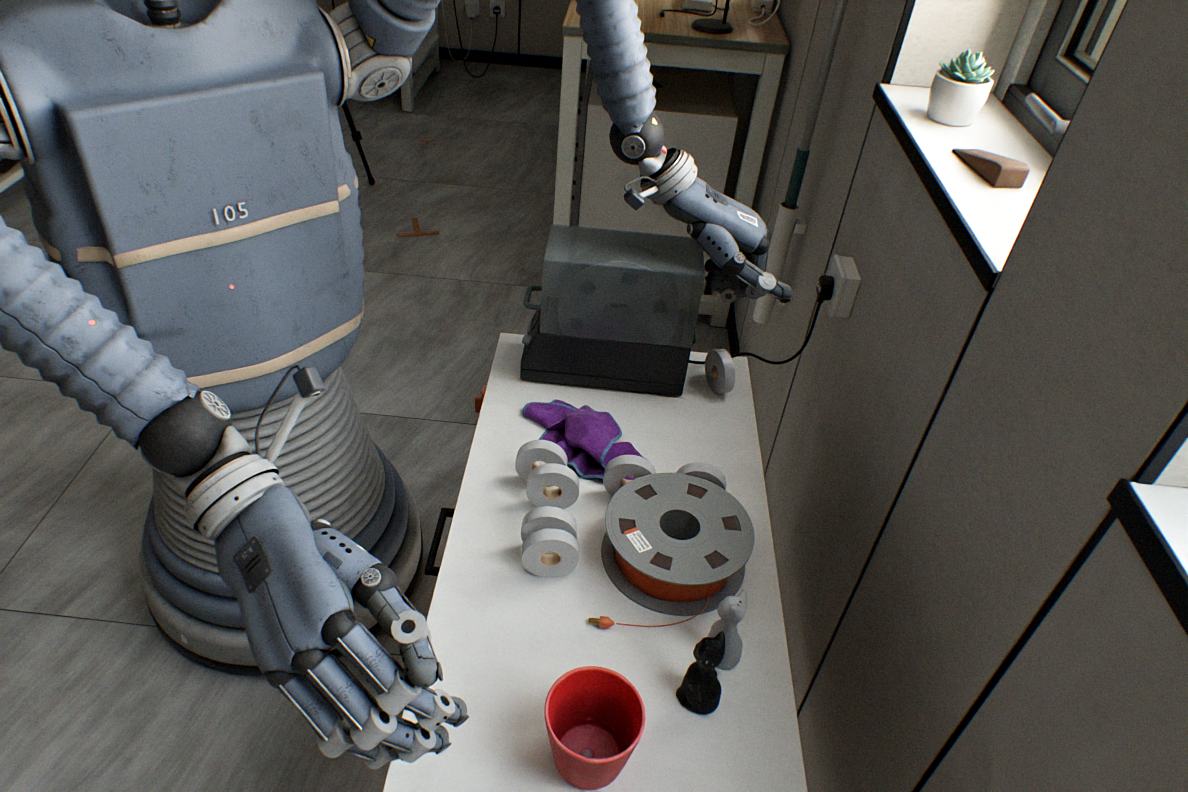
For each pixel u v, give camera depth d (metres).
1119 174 0.721
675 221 2.616
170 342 1.267
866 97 1.483
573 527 1.105
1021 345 0.858
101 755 1.530
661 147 1.221
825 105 1.772
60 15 1.031
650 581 1.075
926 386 1.091
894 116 1.298
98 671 1.659
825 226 1.676
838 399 1.473
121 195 1.111
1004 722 0.819
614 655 1.025
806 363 1.720
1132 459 0.667
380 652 0.678
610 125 2.437
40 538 1.909
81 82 1.069
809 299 1.747
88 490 2.030
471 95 4.277
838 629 1.347
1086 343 0.745
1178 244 0.639
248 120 1.158
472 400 2.377
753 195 2.427
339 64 1.234
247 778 1.512
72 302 0.692
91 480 2.057
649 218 2.618
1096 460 0.713
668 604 1.084
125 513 1.980
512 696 0.974
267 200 1.240
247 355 1.325
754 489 1.262
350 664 1.704
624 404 1.401
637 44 1.120
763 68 2.198
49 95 1.044
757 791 0.903
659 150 1.223
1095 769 0.676
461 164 3.611
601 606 1.080
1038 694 0.765
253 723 1.594
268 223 1.256
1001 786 0.813
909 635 1.066
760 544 1.178
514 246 3.077
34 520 1.948
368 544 1.667
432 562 1.223
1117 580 0.671
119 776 1.502
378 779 1.525
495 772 0.903
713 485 1.169
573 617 1.065
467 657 1.011
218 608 1.573
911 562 1.083
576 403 1.396
